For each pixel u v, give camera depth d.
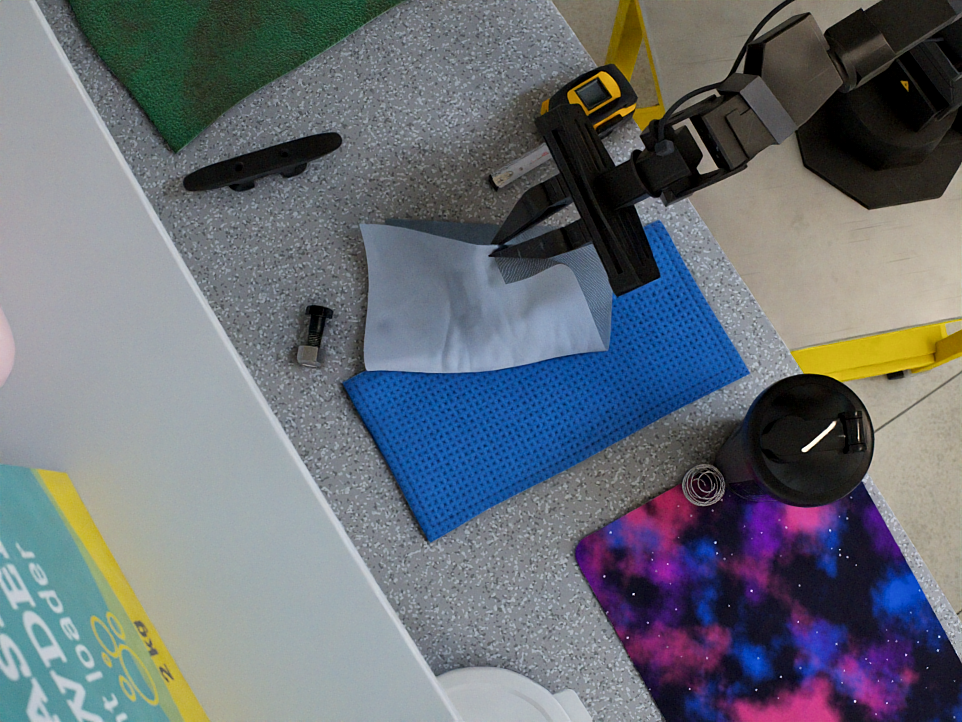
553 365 1.104
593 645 1.072
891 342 1.815
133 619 0.539
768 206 1.313
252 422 0.578
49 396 0.579
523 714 0.939
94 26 1.149
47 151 0.597
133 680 0.489
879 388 2.027
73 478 0.573
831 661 1.068
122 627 0.517
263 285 1.118
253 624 0.564
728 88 0.889
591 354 1.105
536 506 1.090
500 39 1.154
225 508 0.572
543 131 0.939
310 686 0.560
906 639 1.071
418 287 1.088
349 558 0.569
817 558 1.082
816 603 1.076
